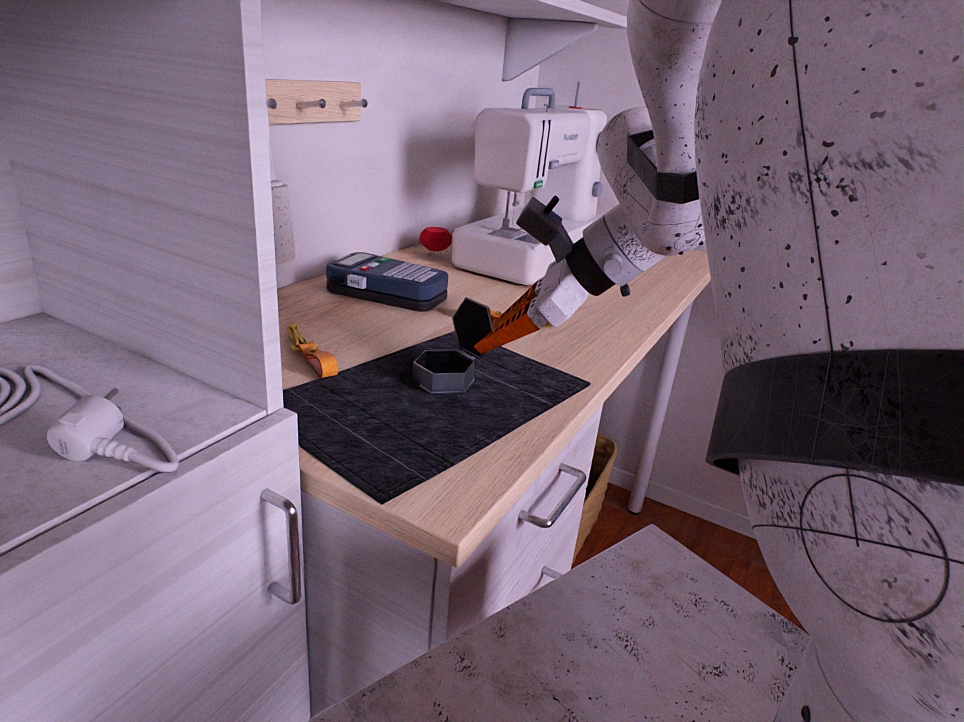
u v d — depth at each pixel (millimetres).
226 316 534
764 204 146
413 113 1207
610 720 379
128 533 435
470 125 1396
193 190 501
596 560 502
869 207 125
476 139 1081
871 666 139
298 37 921
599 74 1534
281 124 939
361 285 983
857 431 124
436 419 690
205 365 574
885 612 132
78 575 410
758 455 143
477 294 1080
